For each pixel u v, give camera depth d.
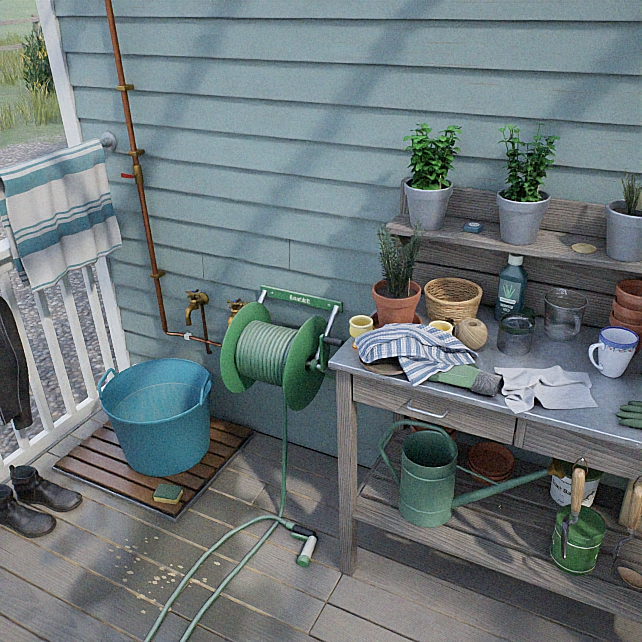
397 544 2.240
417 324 1.708
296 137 2.047
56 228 2.240
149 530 2.330
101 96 2.358
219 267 2.470
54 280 2.262
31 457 2.562
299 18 1.875
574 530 1.720
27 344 2.433
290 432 2.712
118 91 2.313
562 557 1.621
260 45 1.963
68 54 2.343
